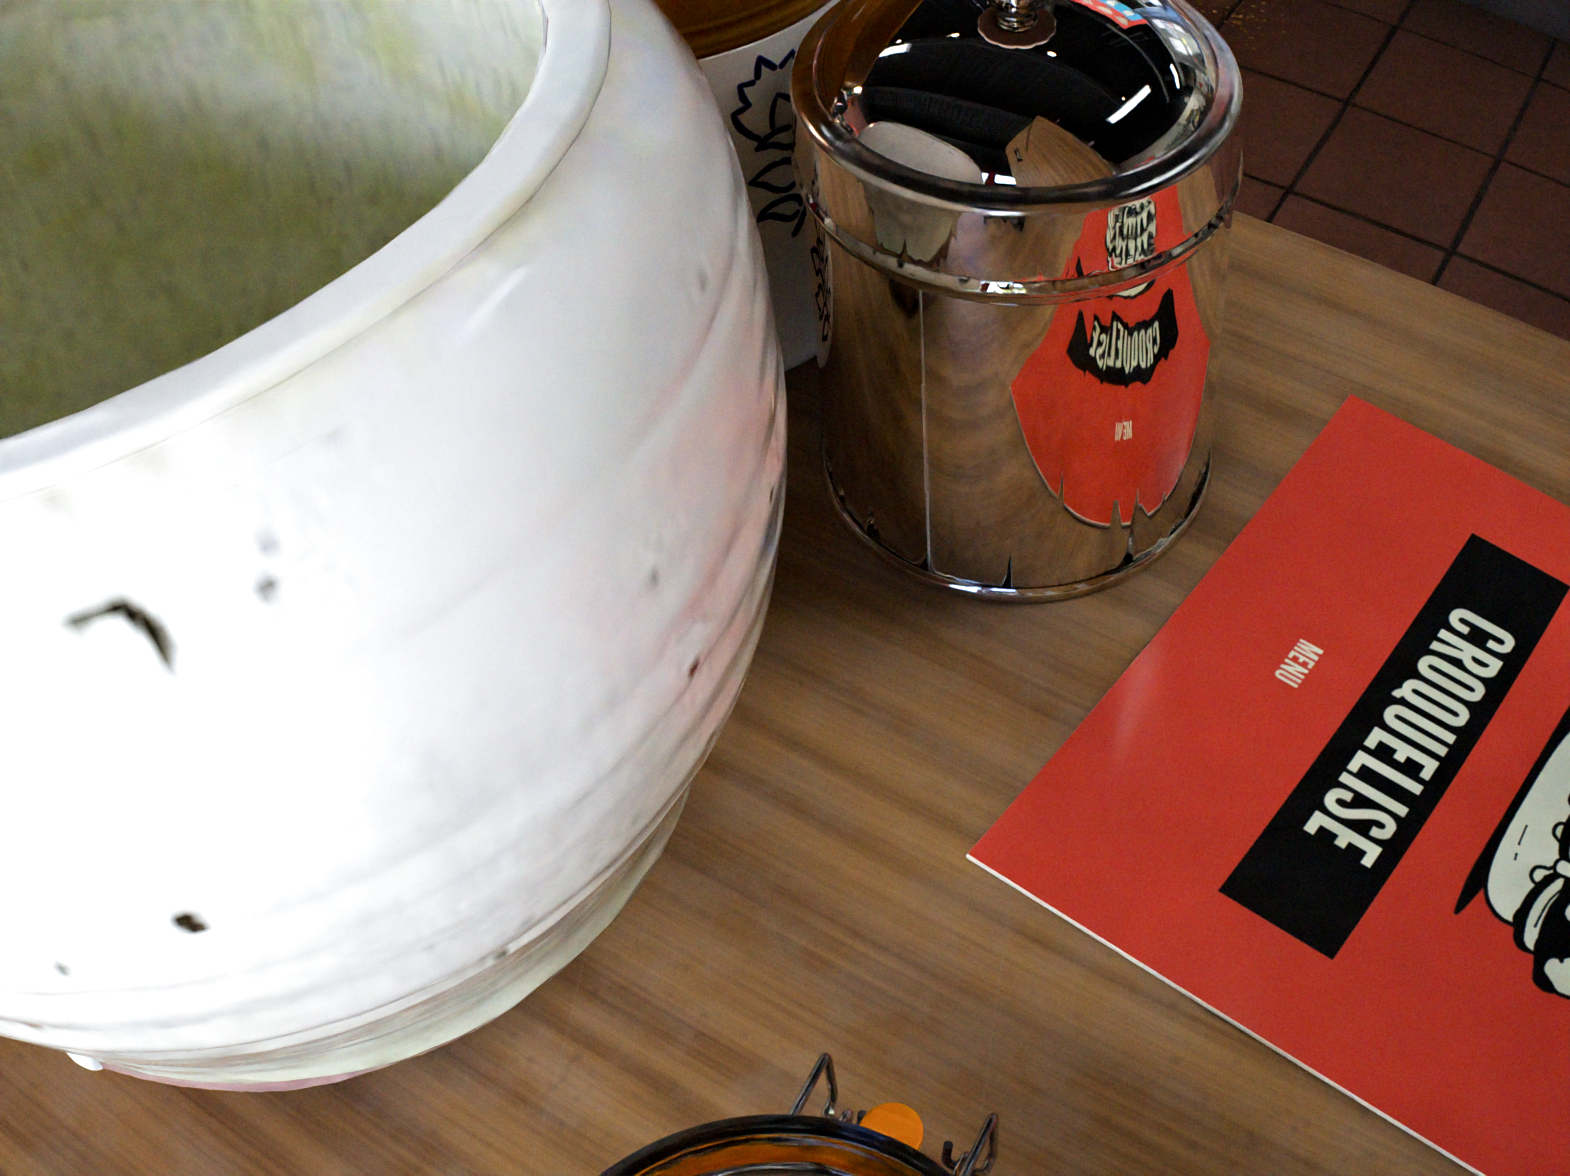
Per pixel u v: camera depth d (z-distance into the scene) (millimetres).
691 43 519
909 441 524
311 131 490
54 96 473
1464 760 489
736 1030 475
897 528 554
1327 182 2049
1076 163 451
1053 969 472
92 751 289
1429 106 2122
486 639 307
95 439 276
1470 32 2216
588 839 354
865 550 574
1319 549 546
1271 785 495
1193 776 501
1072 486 518
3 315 496
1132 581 551
